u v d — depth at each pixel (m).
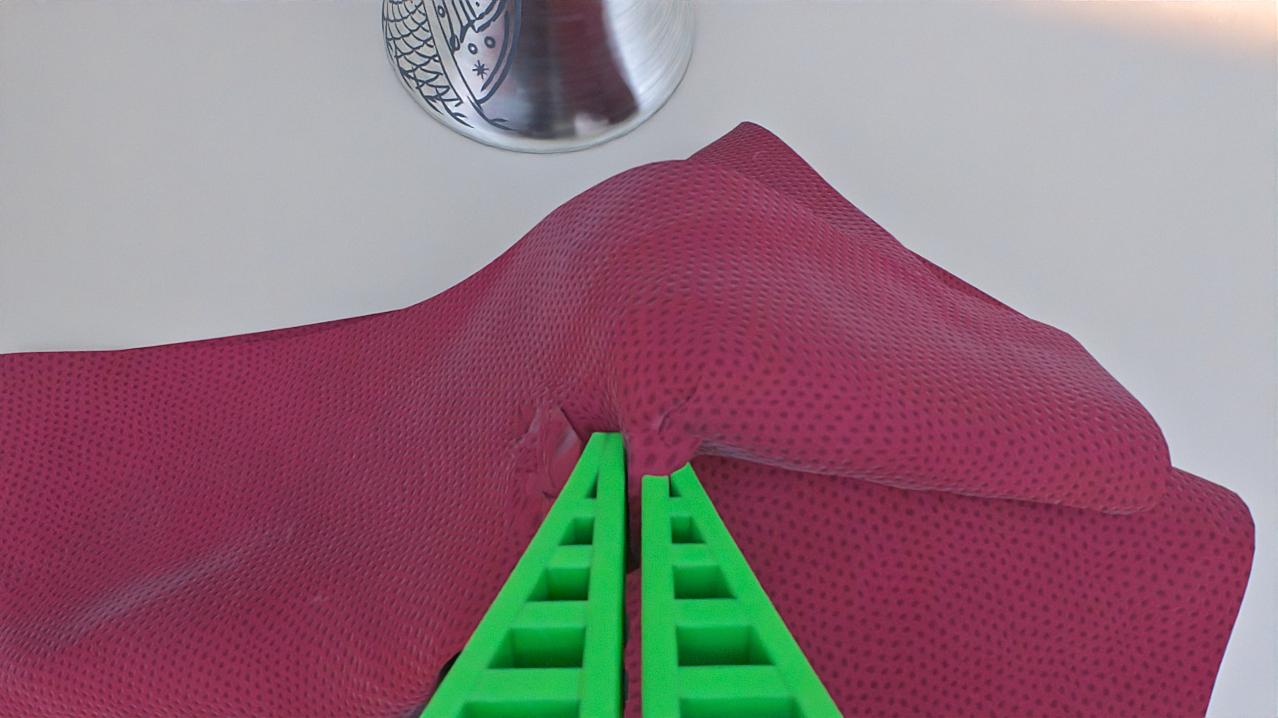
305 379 0.171
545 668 0.078
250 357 0.177
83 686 0.134
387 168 0.201
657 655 0.072
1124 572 0.115
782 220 0.127
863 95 0.222
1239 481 0.194
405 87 0.207
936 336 0.119
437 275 0.193
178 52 0.207
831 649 0.113
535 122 0.199
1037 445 0.104
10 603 0.151
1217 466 0.195
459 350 0.151
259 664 0.126
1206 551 0.115
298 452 0.160
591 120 0.201
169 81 0.204
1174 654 0.114
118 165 0.195
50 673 0.136
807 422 0.097
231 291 0.187
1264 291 0.213
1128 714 0.114
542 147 0.204
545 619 0.077
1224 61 0.238
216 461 0.165
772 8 0.229
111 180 0.193
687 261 0.112
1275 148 0.229
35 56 0.203
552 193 0.203
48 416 0.170
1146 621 0.114
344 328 0.175
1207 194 0.222
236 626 0.131
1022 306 0.205
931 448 0.099
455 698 0.068
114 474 0.166
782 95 0.219
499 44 0.185
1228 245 0.217
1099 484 0.106
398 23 0.201
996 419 0.104
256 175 0.197
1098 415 0.111
